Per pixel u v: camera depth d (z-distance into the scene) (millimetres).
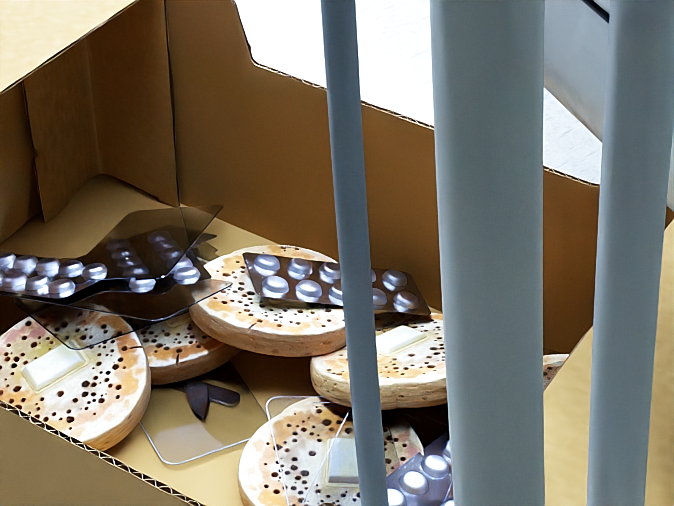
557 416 615
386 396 808
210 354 861
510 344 308
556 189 818
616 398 266
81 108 975
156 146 972
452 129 282
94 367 837
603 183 244
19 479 701
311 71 1135
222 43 898
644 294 253
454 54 272
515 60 271
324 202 925
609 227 246
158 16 905
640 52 225
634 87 229
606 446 274
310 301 853
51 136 955
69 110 963
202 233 943
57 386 832
